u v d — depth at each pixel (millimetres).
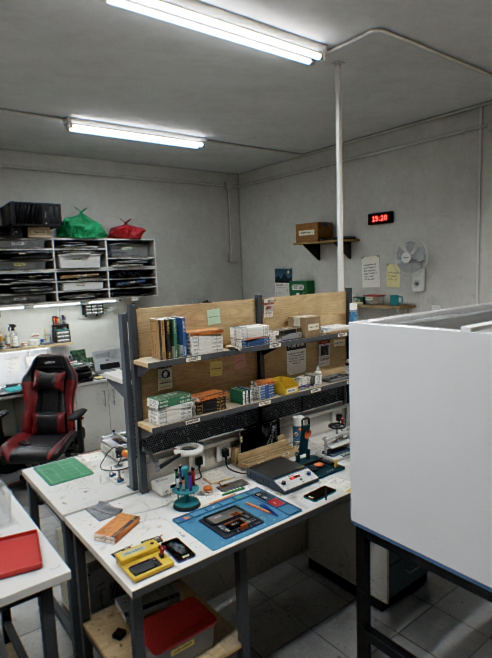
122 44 2604
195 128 4202
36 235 4524
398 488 1918
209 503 2160
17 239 4461
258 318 2628
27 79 3021
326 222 5096
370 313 4907
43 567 1709
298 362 2862
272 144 4848
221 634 2035
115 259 5173
